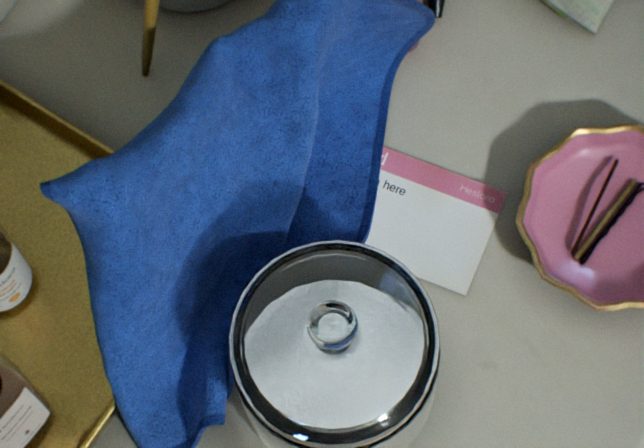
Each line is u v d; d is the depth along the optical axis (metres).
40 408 0.663
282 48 0.666
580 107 0.721
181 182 0.646
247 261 0.695
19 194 0.717
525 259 0.700
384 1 0.679
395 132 0.722
